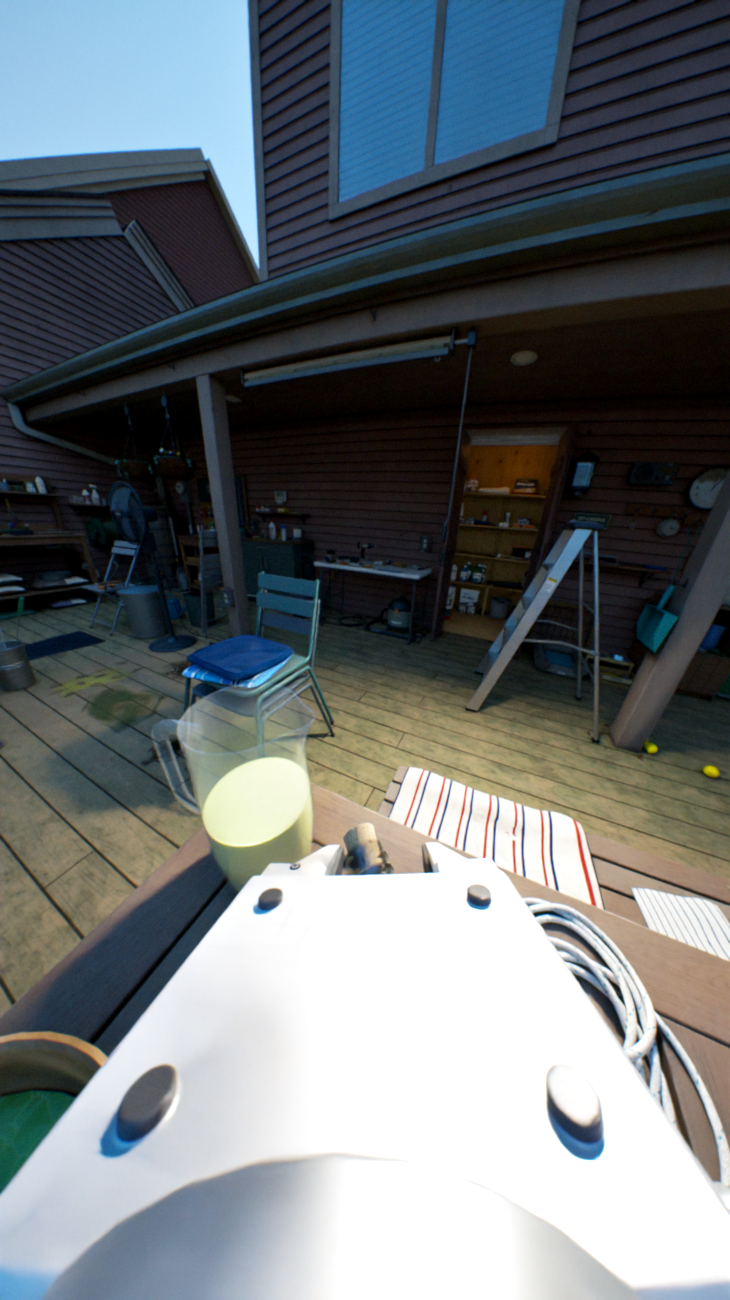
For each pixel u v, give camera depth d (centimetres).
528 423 242.2
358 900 6.6
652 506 225.8
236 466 379.1
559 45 142.8
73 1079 15.4
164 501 441.5
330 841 37.7
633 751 161.9
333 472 328.3
